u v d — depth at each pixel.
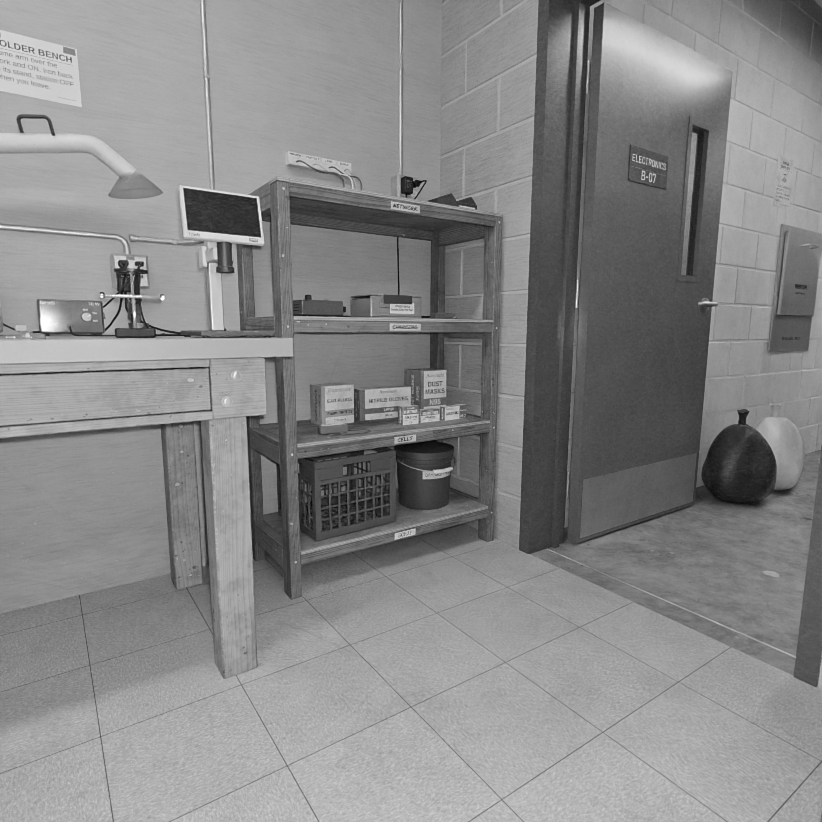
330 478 1.839
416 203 1.845
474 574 1.952
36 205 1.597
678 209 2.315
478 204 2.203
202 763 1.100
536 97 1.904
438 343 2.413
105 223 1.701
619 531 2.380
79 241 1.668
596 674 1.388
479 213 2.002
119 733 1.181
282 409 1.684
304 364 2.141
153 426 1.856
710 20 2.545
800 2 3.000
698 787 1.047
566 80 1.918
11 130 1.543
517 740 1.164
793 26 2.991
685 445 2.599
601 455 2.233
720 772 1.083
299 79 1.986
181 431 1.771
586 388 2.122
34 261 1.612
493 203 2.132
